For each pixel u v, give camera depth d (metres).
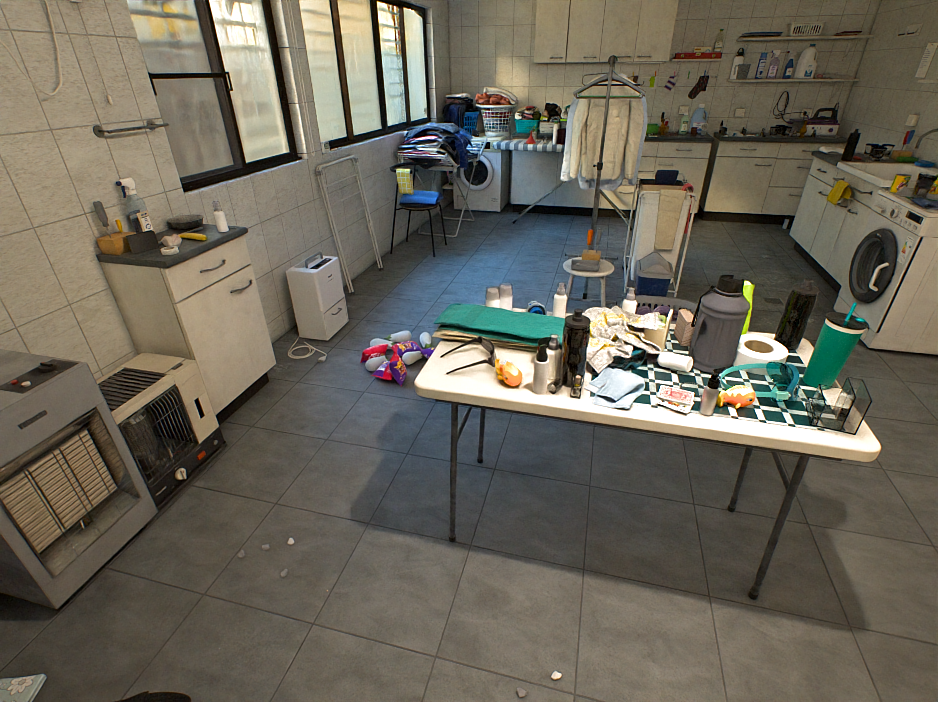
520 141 5.388
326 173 3.548
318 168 3.413
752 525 1.881
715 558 1.756
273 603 1.622
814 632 1.523
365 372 2.861
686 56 5.013
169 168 2.273
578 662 1.453
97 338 2.036
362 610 1.599
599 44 5.094
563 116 5.412
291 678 1.421
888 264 2.842
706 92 5.320
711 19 5.007
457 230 5.147
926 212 2.617
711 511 1.942
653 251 3.468
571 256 4.327
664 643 1.499
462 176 5.857
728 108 5.341
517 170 5.730
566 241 5.002
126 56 2.012
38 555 1.465
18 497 1.446
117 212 2.054
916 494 2.010
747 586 1.660
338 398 2.636
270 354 2.654
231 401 2.402
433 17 5.159
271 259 3.065
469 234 5.244
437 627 1.548
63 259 1.869
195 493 2.049
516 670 1.435
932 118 3.667
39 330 1.817
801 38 4.707
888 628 1.532
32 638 1.529
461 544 1.817
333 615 1.585
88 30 1.857
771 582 1.673
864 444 1.174
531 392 1.375
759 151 5.113
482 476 2.121
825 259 3.909
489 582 1.682
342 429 2.407
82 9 1.828
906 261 2.742
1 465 1.347
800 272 4.190
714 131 5.478
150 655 1.481
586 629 1.538
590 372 1.463
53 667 1.454
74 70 1.826
